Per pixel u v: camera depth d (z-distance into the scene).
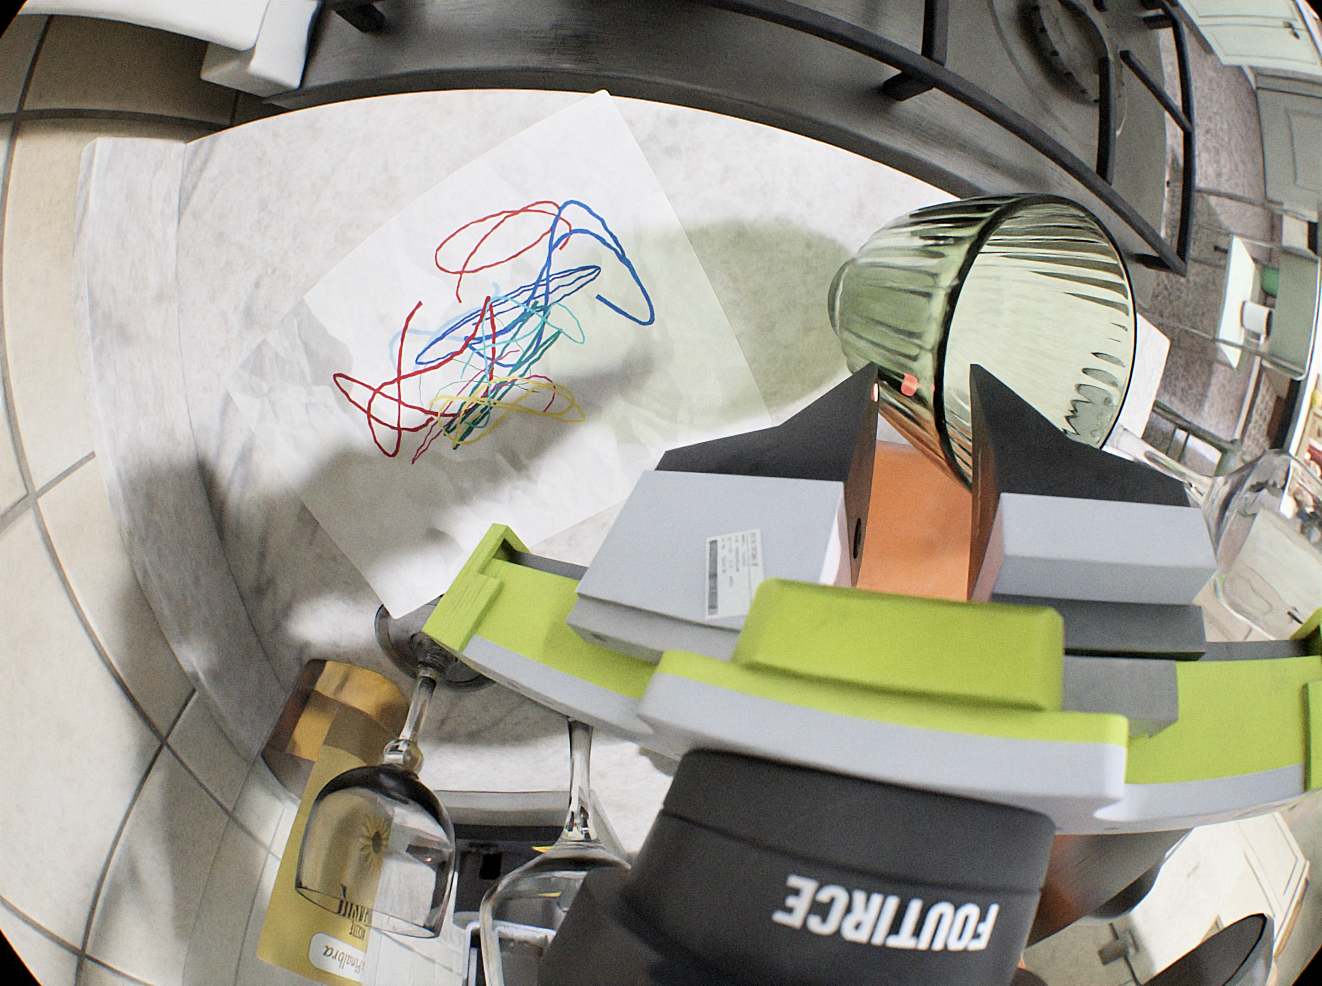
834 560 0.070
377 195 0.135
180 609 0.149
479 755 0.284
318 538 0.196
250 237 0.129
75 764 0.058
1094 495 0.053
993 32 0.135
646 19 0.139
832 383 0.189
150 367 0.121
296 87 0.122
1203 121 0.644
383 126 0.122
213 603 0.178
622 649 0.072
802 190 0.152
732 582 0.066
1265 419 1.472
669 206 0.152
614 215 0.151
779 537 0.069
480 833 0.300
